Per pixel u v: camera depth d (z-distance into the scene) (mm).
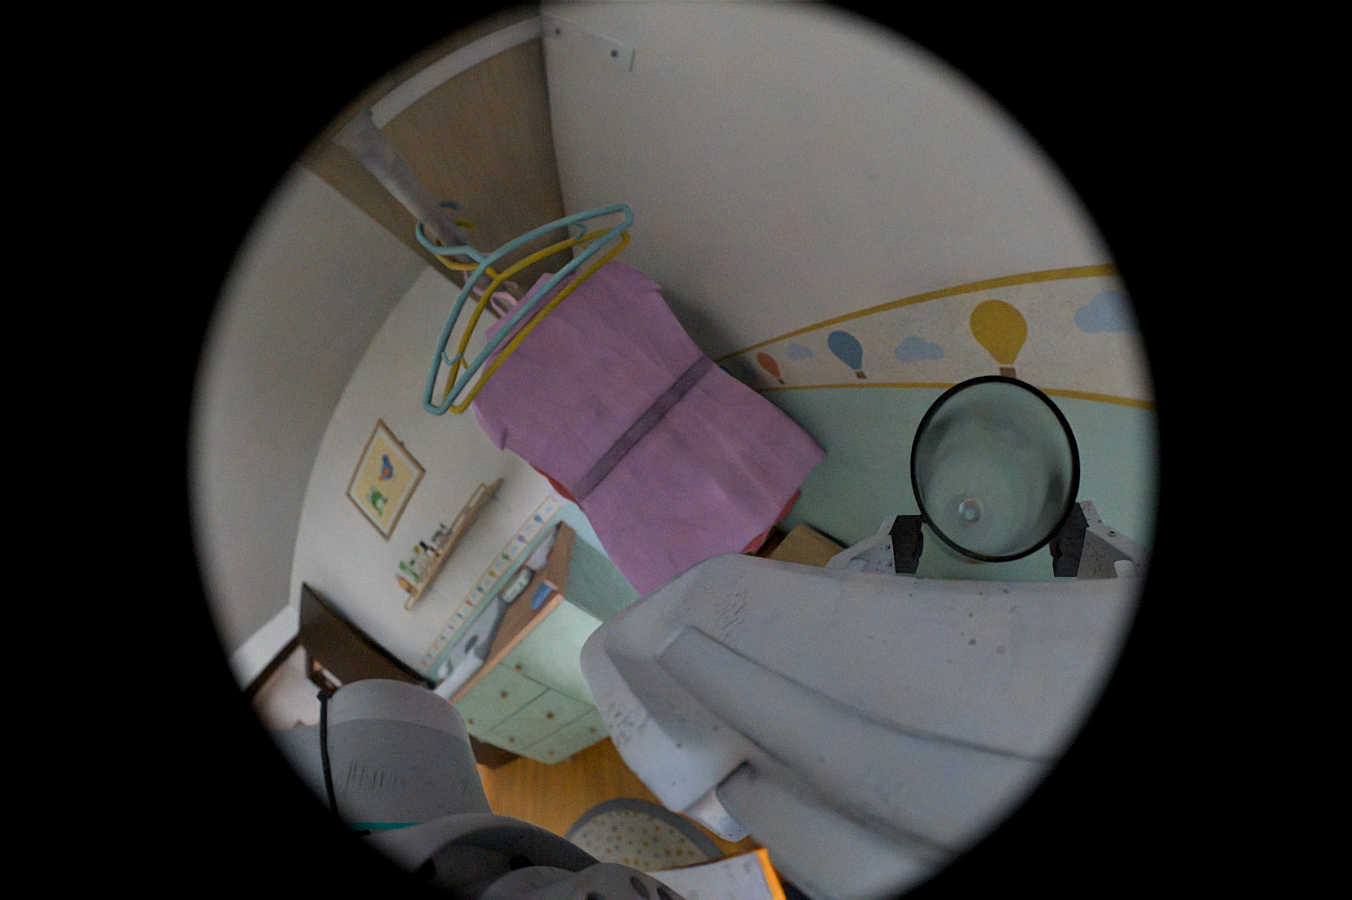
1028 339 75
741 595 80
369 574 1054
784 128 92
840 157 89
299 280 293
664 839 519
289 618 750
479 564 1232
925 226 88
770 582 80
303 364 507
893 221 102
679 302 419
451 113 81
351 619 1038
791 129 90
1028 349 78
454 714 102
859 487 428
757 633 62
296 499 759
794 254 188
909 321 151
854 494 464
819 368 293
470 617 1270
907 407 217
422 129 76
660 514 350
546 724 939
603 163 215
